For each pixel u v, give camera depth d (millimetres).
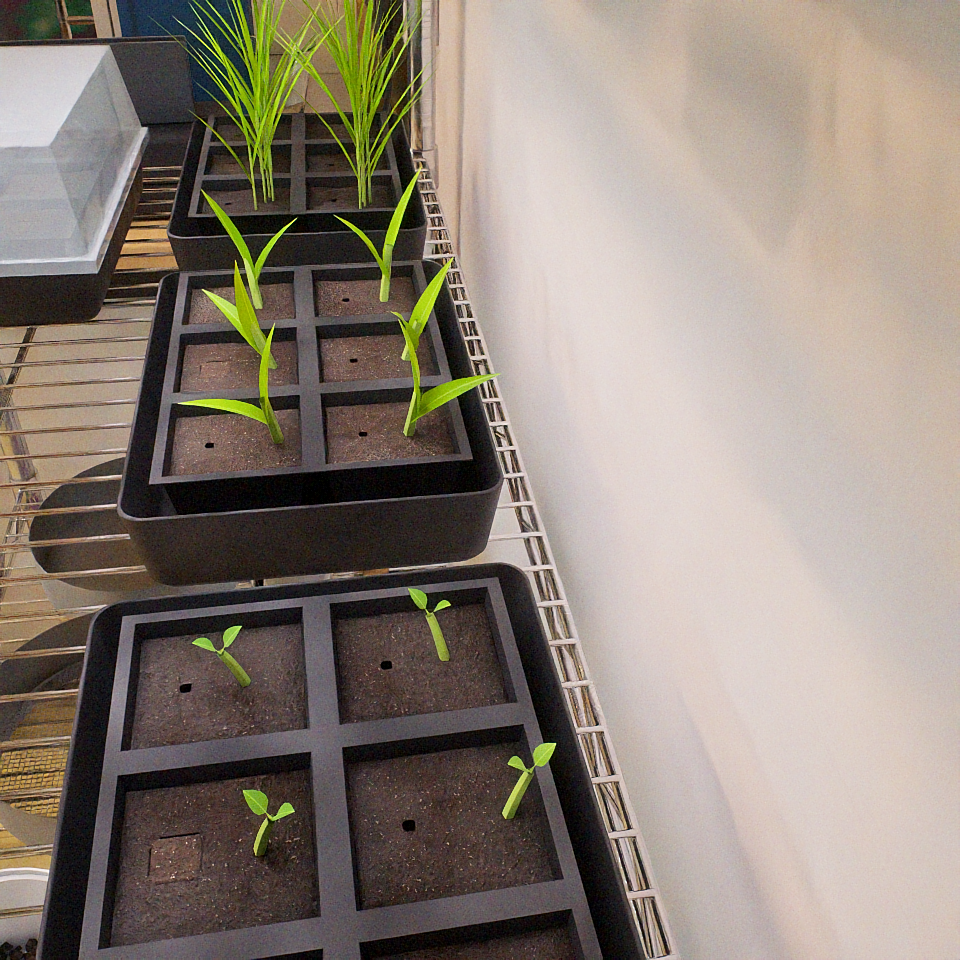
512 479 571
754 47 299
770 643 322
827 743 288
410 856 300
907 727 245
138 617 365
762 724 333
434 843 305
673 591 413
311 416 469
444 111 990
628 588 478
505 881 296
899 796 251
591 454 528
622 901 293
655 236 401
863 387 254
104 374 1143
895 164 231
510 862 300
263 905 288
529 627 390
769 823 333
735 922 370
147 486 473
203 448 456
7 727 781
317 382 492
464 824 310
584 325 522
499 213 737
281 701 345
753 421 322
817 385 278
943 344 219
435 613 381
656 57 383
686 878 424
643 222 415
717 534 360
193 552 437
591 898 318
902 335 234
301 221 764
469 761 329
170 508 494
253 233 658
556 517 624
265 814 310
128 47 951
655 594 437
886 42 231
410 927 277
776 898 331
